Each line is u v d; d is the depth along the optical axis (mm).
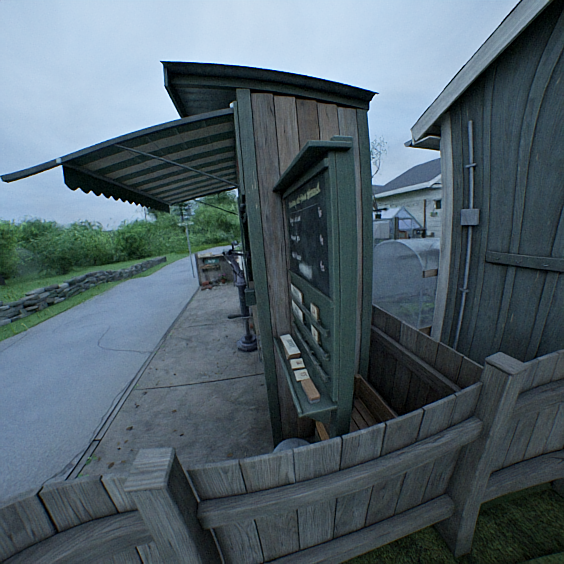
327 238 576
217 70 827
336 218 533
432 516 702
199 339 3082
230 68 822
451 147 1349
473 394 613
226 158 1603
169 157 1271
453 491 724
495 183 1102
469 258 1354
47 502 418
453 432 603
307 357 965
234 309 4230
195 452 1345
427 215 7817
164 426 1571
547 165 856
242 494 514
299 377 821
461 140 1256
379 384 1448
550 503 896
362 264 1182
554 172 839
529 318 999
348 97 970
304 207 740
